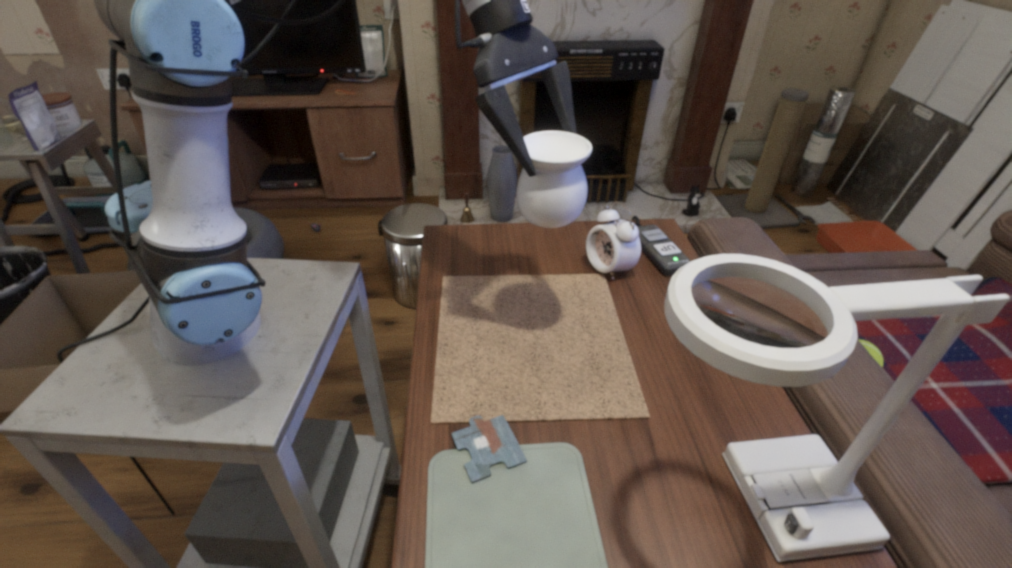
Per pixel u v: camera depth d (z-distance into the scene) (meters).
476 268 0.882
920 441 0.619
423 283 0.849
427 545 0.514
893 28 2.237
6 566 1.087
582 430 0.624
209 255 0.486
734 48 1.932
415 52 1.984
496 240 0.951
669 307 0.374
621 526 0.532
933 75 1.974
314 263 0.824
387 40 2.229
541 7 1.889
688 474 0.579
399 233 1.571
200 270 0.483
